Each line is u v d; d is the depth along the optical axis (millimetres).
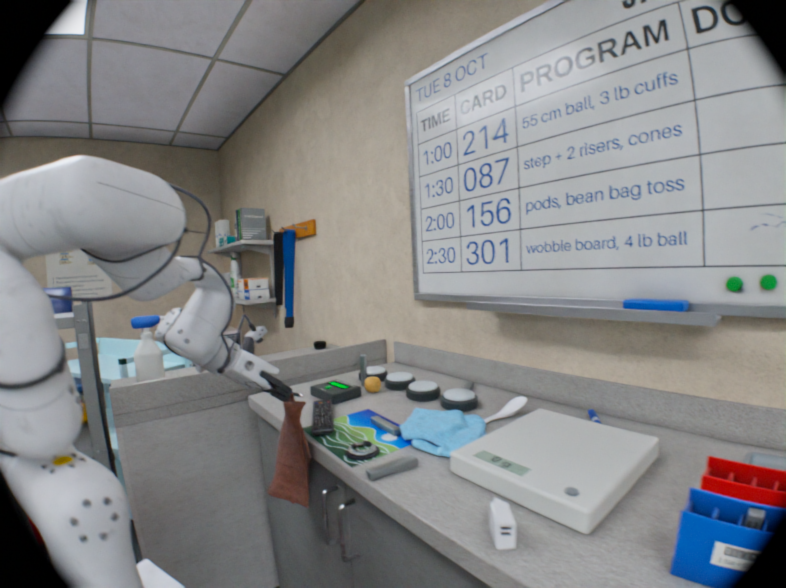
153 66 1869
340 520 720
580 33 847
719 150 664
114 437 1647
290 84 2126
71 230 301
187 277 554
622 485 549
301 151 2067
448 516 552
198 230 3309
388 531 660
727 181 661
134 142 2934
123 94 2121
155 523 1052
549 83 927
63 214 291
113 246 427
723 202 670
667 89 722
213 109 2509
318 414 928
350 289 1785
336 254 1859
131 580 348
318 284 2030
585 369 948
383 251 1563
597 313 814
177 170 3173
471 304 1088
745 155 630
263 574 1269
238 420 1218
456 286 1232
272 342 2631
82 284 2753
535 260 1007
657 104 742
